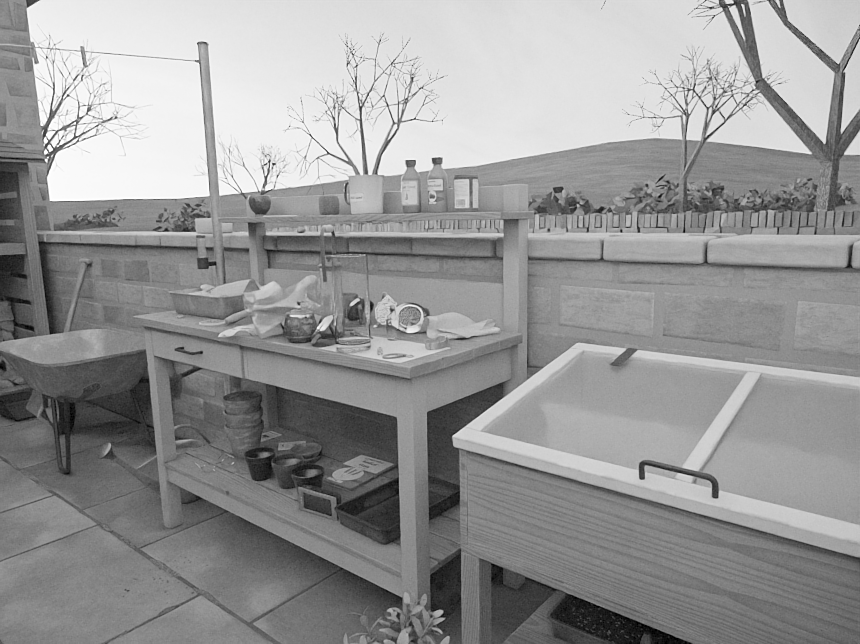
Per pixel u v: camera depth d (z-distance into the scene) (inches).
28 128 187.97
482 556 52.96
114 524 99.90
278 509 79.95
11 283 177.30
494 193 75.31
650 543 43.06
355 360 63.02
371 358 62.30
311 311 71.81
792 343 59.02
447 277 84.21
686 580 41.80
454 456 88.01
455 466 88.16
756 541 38.57
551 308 74.83
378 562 67.46
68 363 114.44
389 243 88.41
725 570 40.05
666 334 66.42
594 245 69.10
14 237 170.42
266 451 91.38
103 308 154.24
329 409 104.14
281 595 80.24
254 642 71.43
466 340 70.29
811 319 57.69
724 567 40.06
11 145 169.37
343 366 66.41
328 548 73.11
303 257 102.68
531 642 57.75
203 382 128.81
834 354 56.98
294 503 81.54
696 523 40.80
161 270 133.13
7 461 127.47
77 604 79.17
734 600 39.96
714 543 40.25
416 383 60.63
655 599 43.43
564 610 59.75
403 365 59.13
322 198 88.42
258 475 88.20
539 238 73.44
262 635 72.79
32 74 187.44
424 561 64.40
